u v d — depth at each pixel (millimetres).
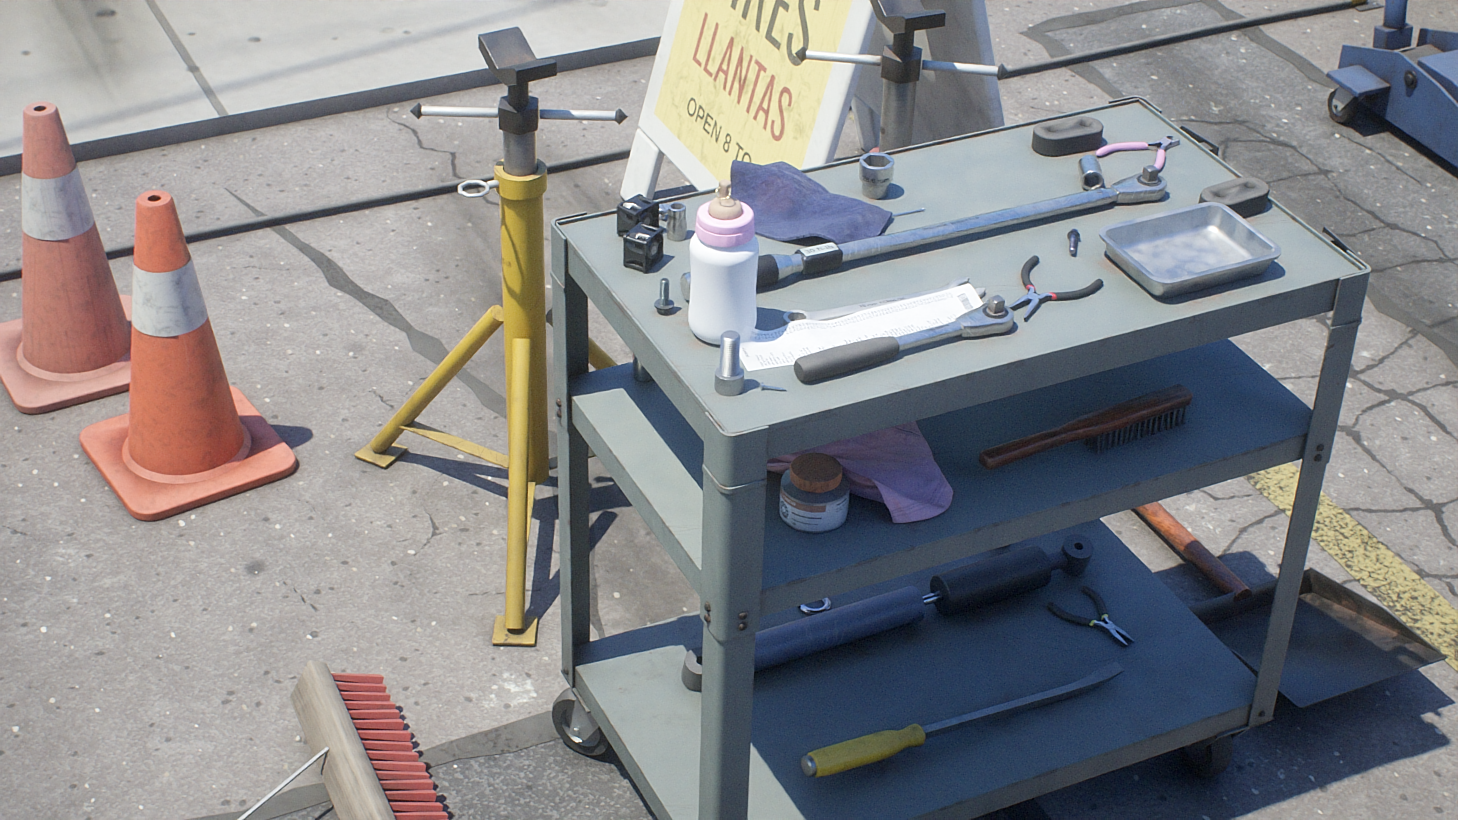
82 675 3157
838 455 2605
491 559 3392
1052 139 2772
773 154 3804
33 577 3327
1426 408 3791
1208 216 2645
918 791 2779
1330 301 2580
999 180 2734
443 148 4422
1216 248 2616
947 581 3023
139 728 3074
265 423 3627
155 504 3448
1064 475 2607
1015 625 3040
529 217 3165
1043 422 2692
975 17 3665
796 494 2489
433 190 4261
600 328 3916
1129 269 2553
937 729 2835
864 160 2682
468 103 4577
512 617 3233
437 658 3208
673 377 2381
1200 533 3495
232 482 3498
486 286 4013
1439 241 4243
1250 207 2673
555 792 2999
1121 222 2601
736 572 2381
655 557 3408
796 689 2924
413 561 3383
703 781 2582
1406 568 3438
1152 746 2882
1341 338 2614
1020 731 2872
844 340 2436
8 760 3017
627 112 4566
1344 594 3309
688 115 4049
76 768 3009
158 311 3373
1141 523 3511
